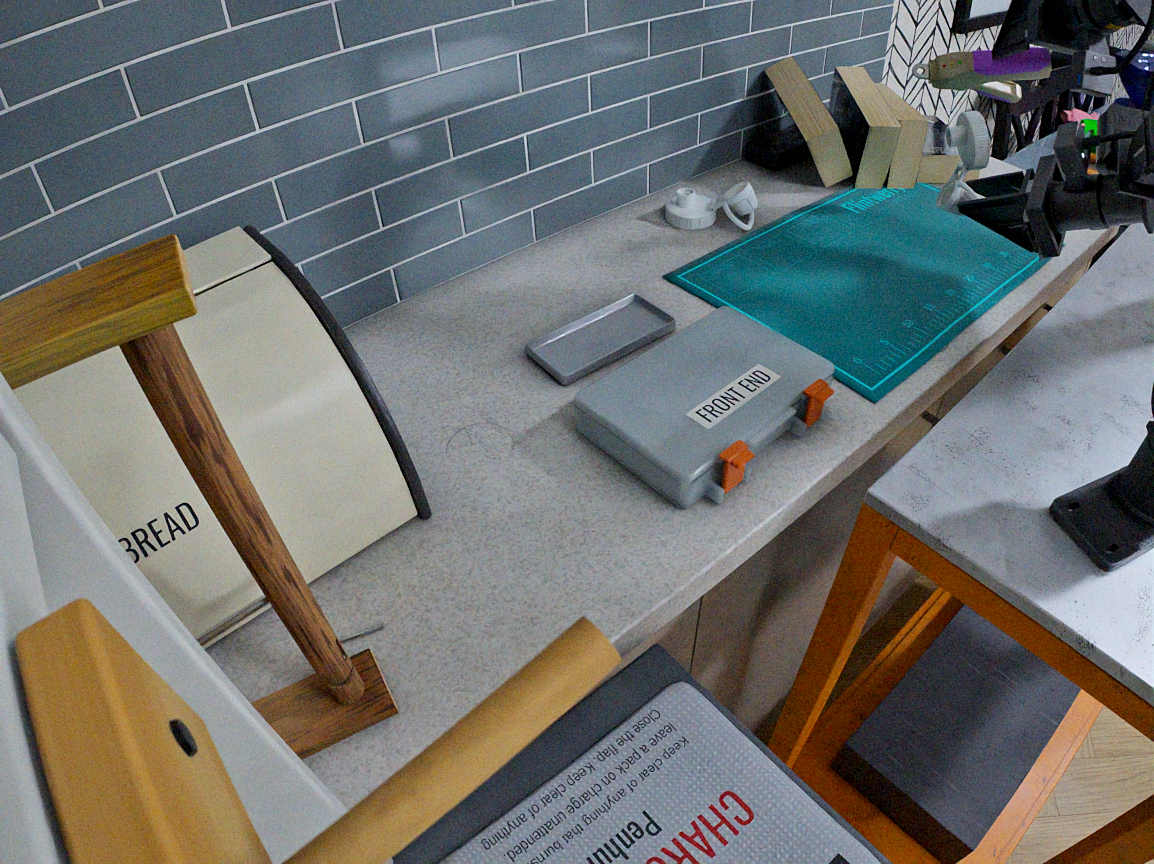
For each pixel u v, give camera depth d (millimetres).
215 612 500
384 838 88
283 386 514
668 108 937
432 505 611
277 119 628
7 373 218
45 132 500
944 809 915
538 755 472
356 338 792
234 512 325
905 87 1288
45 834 72
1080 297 763
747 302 800
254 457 498
